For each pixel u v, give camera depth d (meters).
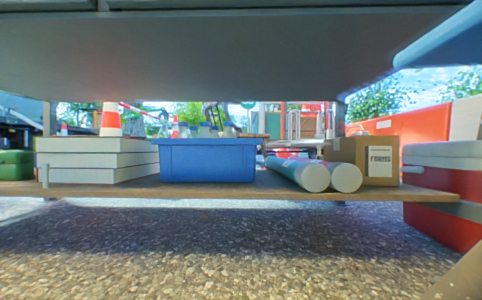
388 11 0.326
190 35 0.392
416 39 0.403
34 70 0.569
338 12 0.328
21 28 0.371
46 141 0.515
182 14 0.336
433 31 0.180
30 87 0.727
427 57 0.198
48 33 0.387
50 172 0.535
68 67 0.548
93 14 0.340
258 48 0.441
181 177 0.554
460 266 0.114
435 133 1.625
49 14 0.343
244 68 0.550
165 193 0.424
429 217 0.575
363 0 0.317
